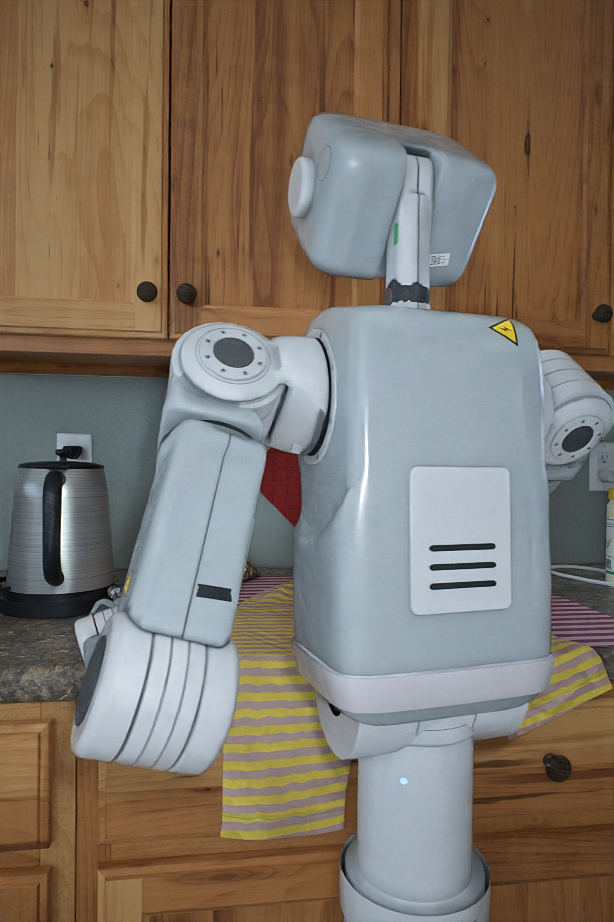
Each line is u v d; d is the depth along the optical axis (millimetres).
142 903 692
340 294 1031
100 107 974
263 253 1012
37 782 675
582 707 765
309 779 700
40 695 670
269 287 1014
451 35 1048
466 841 467
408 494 422
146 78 976
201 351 431
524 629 448
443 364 434
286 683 702
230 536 389
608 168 1086
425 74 1038
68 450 977
